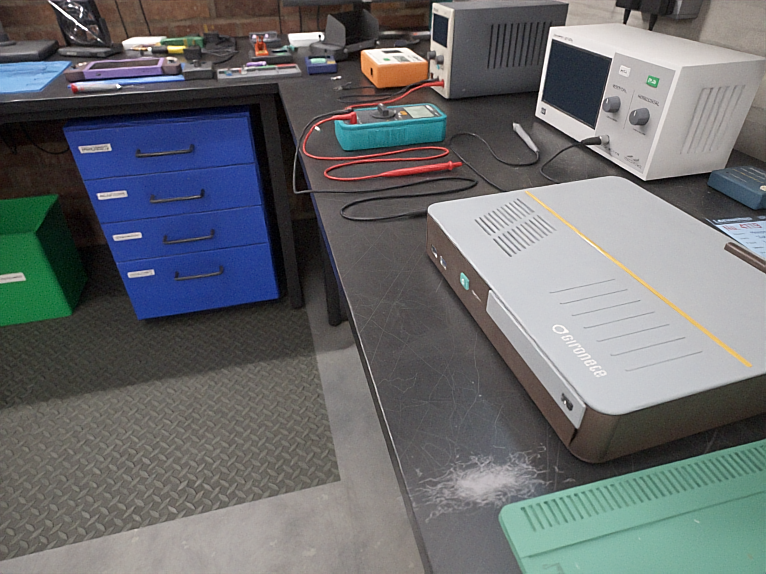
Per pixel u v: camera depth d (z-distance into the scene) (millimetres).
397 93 1042
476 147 813
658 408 308
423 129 815
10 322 1605
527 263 430
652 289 396
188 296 1513
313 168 750
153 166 1270
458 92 1020
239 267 1499
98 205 1292
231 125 1259
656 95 639
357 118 818
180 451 1210
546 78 872
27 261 1497
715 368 325
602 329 358
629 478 317
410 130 811
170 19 1645
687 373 322
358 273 519
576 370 325
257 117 1889
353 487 1126
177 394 1359
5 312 1580
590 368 326
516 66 1020
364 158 781
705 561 278
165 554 1012
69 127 1191
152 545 1027
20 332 1581
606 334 354
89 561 1003
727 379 317
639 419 309
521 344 370
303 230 2096
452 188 686
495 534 294
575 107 805
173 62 1246
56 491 1129
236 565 992
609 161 756
